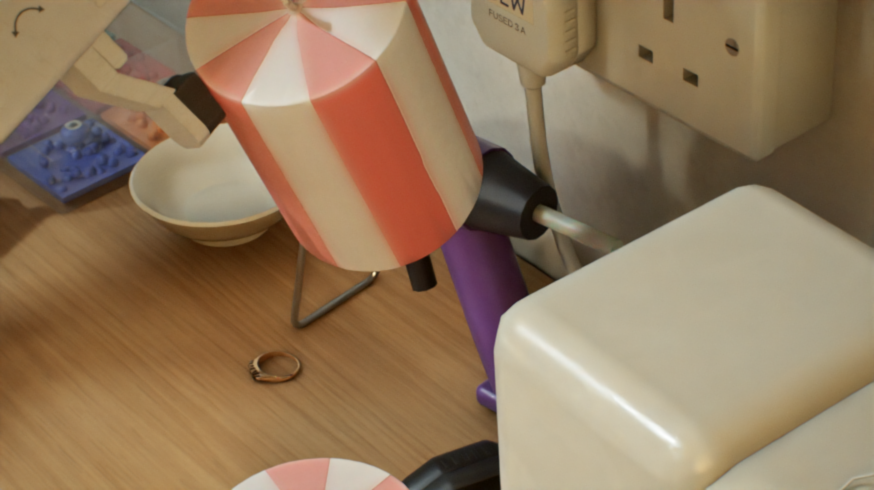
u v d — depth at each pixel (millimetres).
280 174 631
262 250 925
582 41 731
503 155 773
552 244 889
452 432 817
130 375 858
